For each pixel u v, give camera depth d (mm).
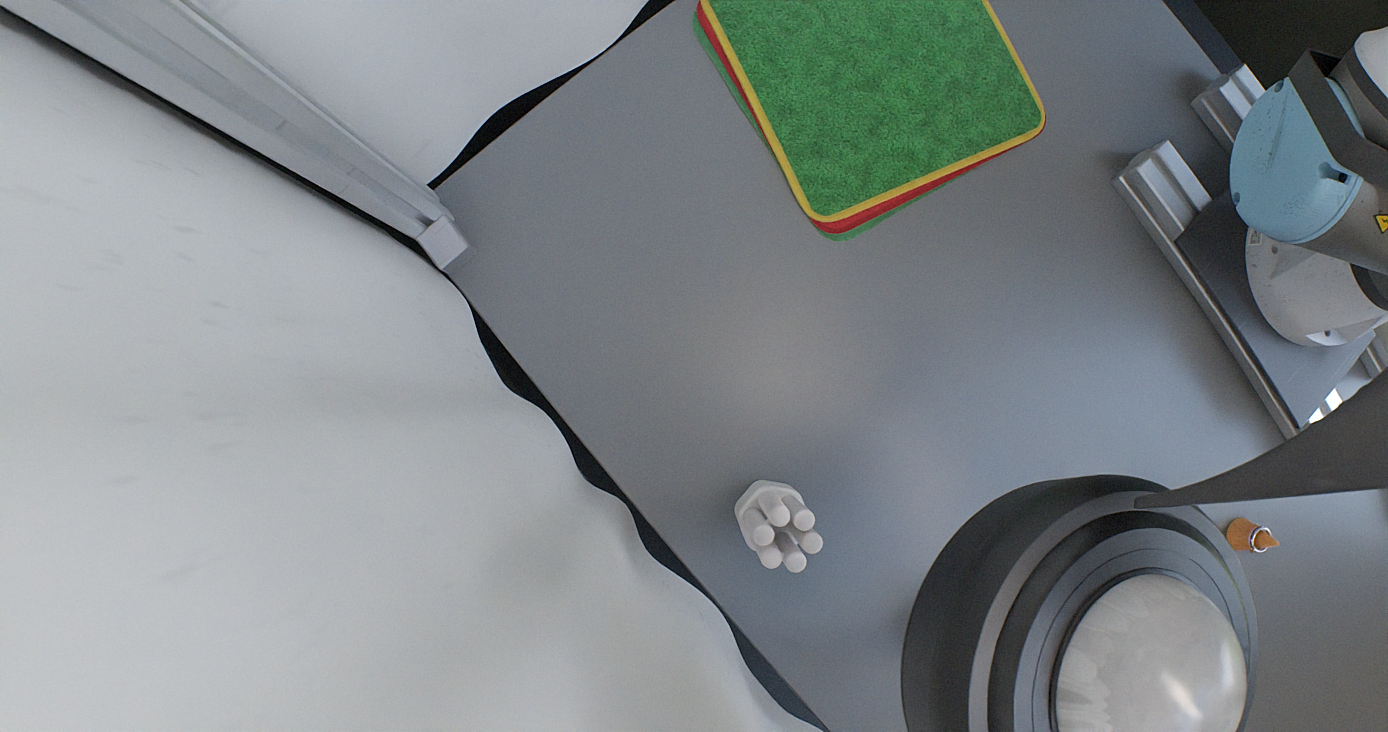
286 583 140
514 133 527
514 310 522
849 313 520
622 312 521
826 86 519
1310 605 508
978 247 521
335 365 257
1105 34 526
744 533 464
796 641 512
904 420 517
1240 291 471
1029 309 519
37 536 87
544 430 473
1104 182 521
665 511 516
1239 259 472
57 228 142
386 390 284
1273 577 509
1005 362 518
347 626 153
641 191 524
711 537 516
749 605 514
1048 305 519
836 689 511
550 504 387
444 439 285
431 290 443
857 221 520
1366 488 165
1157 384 516
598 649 277
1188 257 473
